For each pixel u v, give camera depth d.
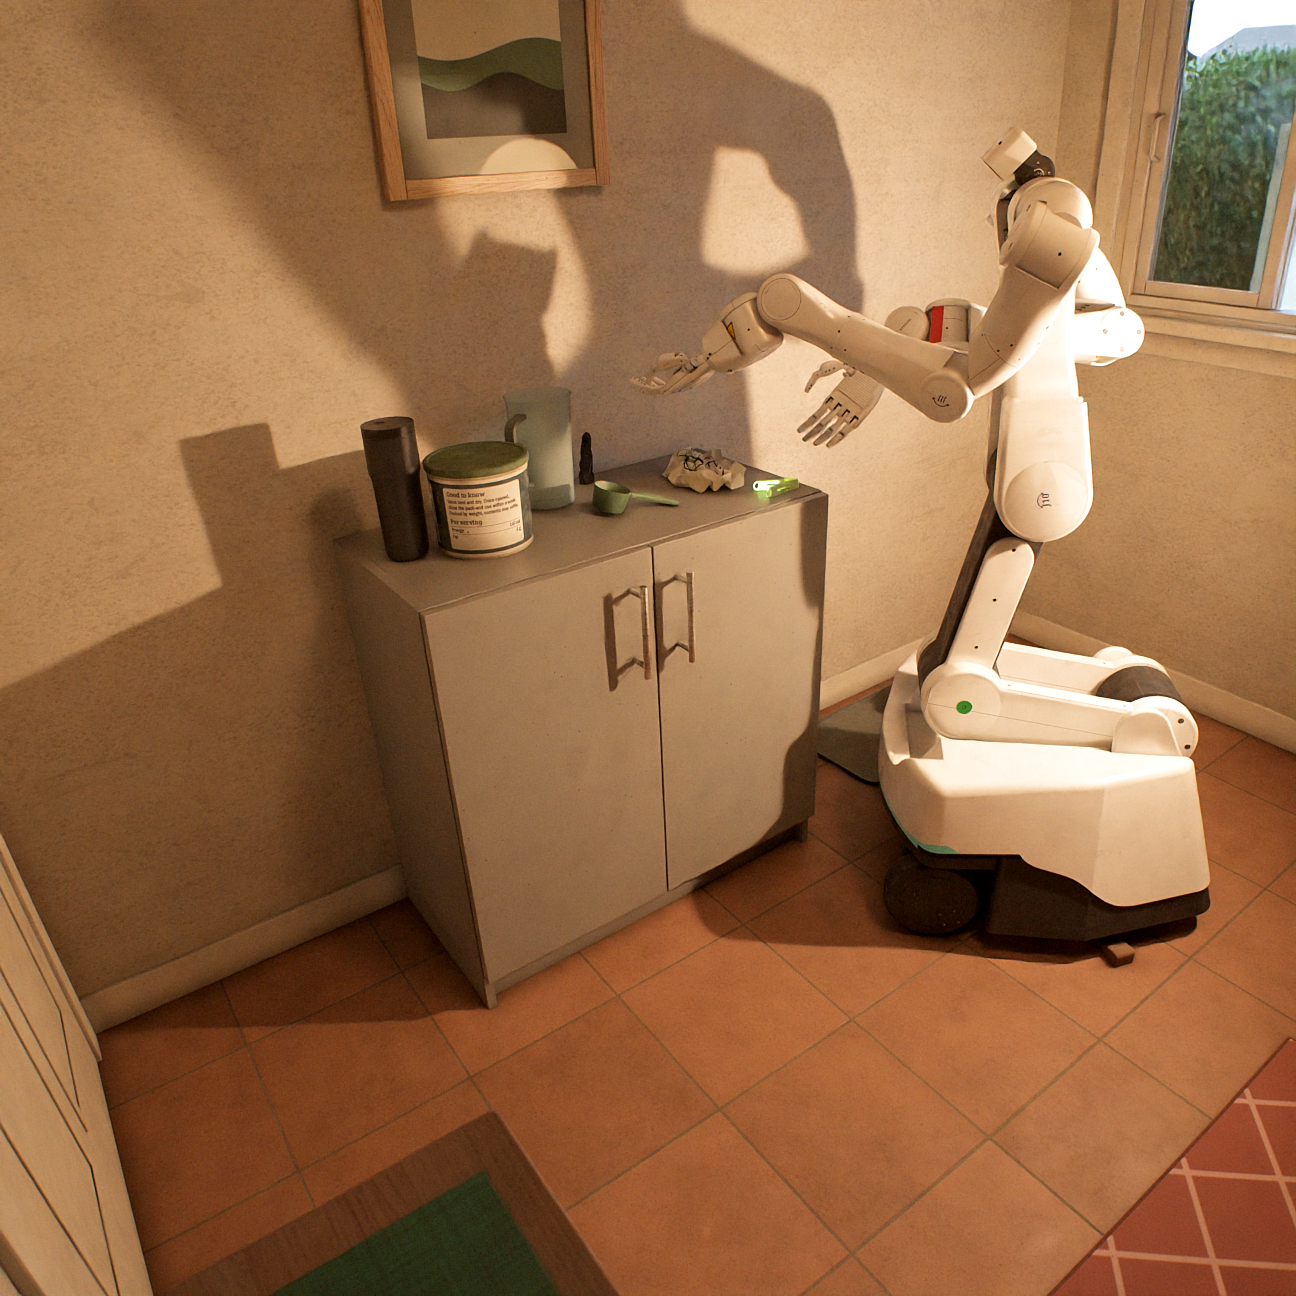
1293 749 2.343
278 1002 1.787
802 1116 1.532
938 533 2.678
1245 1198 1.350
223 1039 1.711
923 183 2.171
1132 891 1.744
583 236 1.735
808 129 1.933
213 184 1.363
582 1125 1.535
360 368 1.589
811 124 1.933
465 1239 0.585
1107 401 2.497
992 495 1.660
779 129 1.893
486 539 1.522
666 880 1.887
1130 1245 1.304
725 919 1.941
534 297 1.724
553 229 1.697
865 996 1.747
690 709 1.749
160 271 1.365
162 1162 1.490
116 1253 1.165
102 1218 1.161
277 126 1.383
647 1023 1.716
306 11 1.346
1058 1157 1.440
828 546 2.429
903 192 2.145
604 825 1.729
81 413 1.372
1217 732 2.449
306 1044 1.697
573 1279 0.563
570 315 1.779
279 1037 1.713
